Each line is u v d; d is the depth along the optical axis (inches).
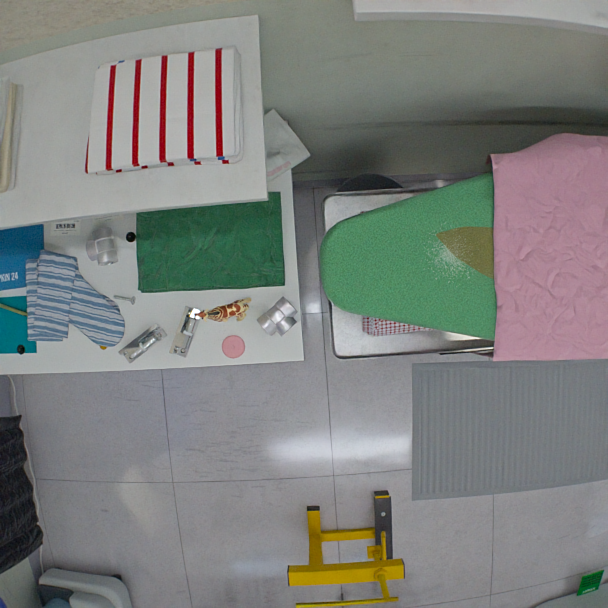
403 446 73.40
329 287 38.03
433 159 63.84
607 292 37.80
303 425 73.53
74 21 26.44
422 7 16.97
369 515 73.06
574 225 37.94
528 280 37.76
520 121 50.33
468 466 72.92
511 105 45.91
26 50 28.29
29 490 61.32
